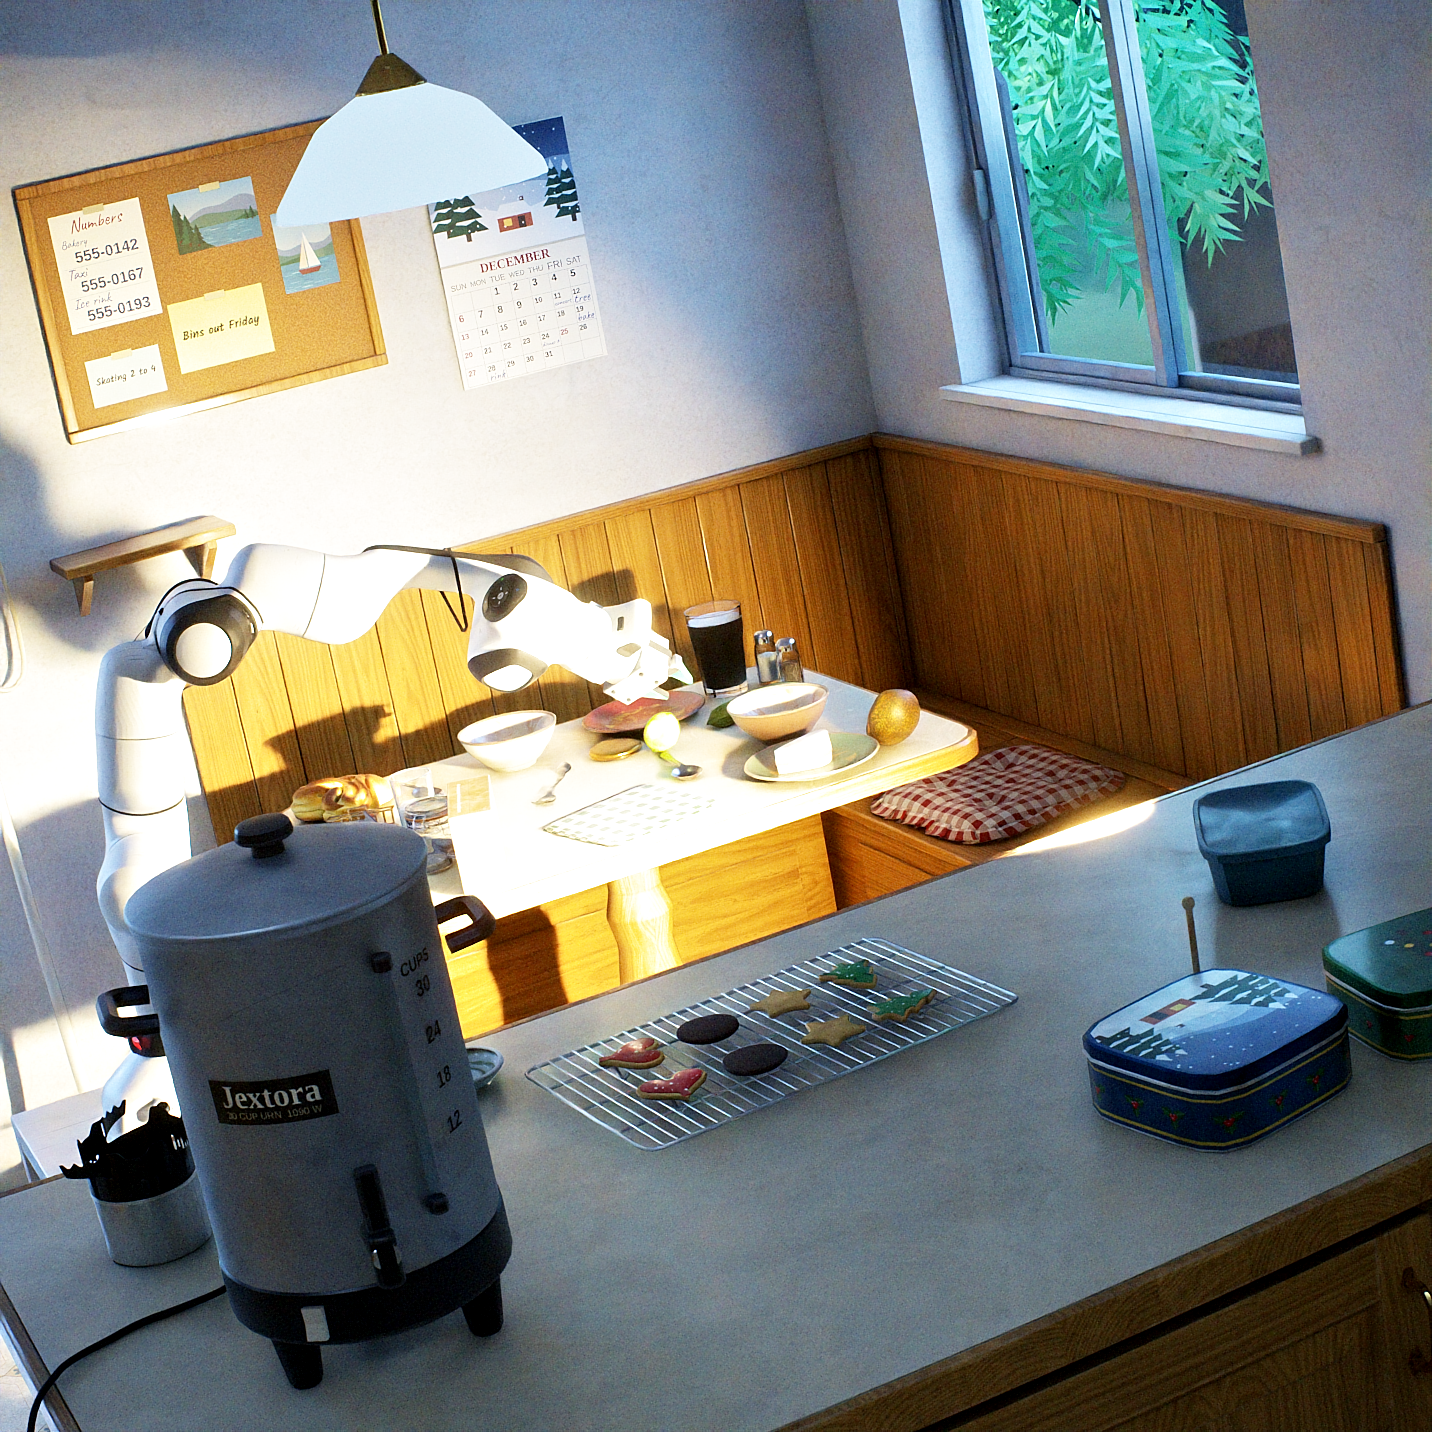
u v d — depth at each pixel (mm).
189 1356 2148
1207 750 4412
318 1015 1945
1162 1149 2198
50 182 4431
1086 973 2583
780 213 5029
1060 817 4415
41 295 4458
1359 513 3894
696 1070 2468
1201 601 4309
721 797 3876
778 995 2607
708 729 4215
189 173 4537
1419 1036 2246
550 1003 4599
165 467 4617
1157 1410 2061
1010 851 2946
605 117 4851
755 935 4746
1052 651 4787
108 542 4596
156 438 4602
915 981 2644
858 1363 1959
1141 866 2829
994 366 4872
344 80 4635
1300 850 2621
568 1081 2521
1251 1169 2133
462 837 3643
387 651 4826
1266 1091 2171
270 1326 2029
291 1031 1944
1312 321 3867
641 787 3976
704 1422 1917
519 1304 2143
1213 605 4280
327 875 1969
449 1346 2095
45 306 4464
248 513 4694
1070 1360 1974
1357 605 3930
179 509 4640
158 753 3399
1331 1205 2058
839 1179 2258
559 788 4059
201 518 4660
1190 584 4325
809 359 5105
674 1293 2116
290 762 4783
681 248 4956
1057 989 2559
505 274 4813
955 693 5165
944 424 4952
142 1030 1980
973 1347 1953
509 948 4550
